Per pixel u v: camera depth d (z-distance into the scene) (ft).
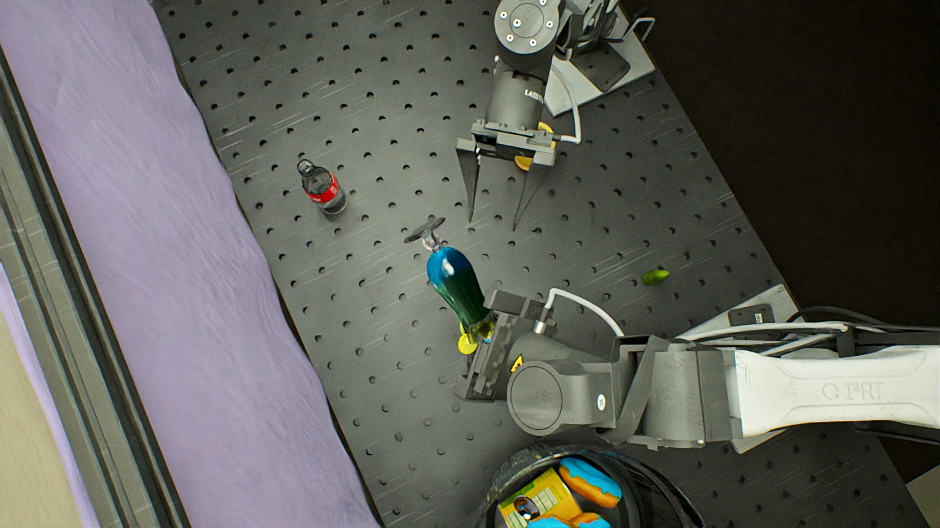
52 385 0.981
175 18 3.144
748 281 2.927
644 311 2.898
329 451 2.516
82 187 1.463
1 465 1.094
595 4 1.733
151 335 1.470
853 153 5.584
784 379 1.316
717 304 2.906
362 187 2.994
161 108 2.480
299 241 2.944
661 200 2.994
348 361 2.846
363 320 2.880
